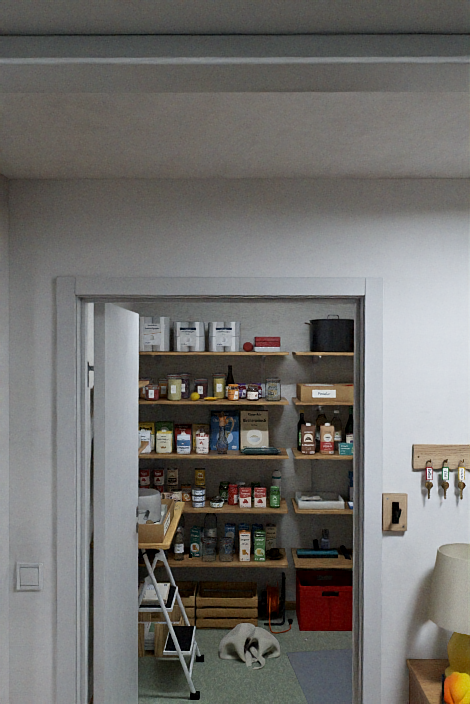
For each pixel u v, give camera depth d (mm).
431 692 1895
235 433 4386
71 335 2095
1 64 325
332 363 4514
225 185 2096
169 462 4537
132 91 397
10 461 2115
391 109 1477
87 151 1806
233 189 2096
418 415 2097
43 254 2106
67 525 2102
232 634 3895
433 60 322
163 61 323
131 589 2949
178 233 2100
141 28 318
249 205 2096
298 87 353
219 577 4541
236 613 4201
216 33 323
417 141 1708
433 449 2083
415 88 391
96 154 1834
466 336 2092
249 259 2098
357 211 2092
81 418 2156
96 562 2263
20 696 2123
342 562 4220
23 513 2116
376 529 2090
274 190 2094
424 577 2102
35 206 2104
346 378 4514
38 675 2122
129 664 2891
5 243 2078
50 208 2104
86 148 1778
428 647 2105
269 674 3640
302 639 4075
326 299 2141
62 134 1660
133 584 3017
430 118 1535
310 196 2093
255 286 2085
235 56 323
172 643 3518
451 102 1434
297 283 2084
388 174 2039
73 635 2106
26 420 2113
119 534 2592
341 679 3587
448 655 1953
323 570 4532
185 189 2098
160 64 324
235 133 1648
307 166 1950
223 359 4524
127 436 2808
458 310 2091
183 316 4524
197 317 4522
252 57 323
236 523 4536
